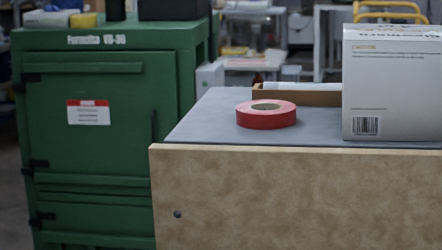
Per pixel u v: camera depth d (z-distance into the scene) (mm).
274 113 856
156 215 805
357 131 812
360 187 784
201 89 2964
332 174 781
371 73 793
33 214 3146
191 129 854
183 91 2949
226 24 7704
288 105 894
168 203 800
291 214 796
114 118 2970
